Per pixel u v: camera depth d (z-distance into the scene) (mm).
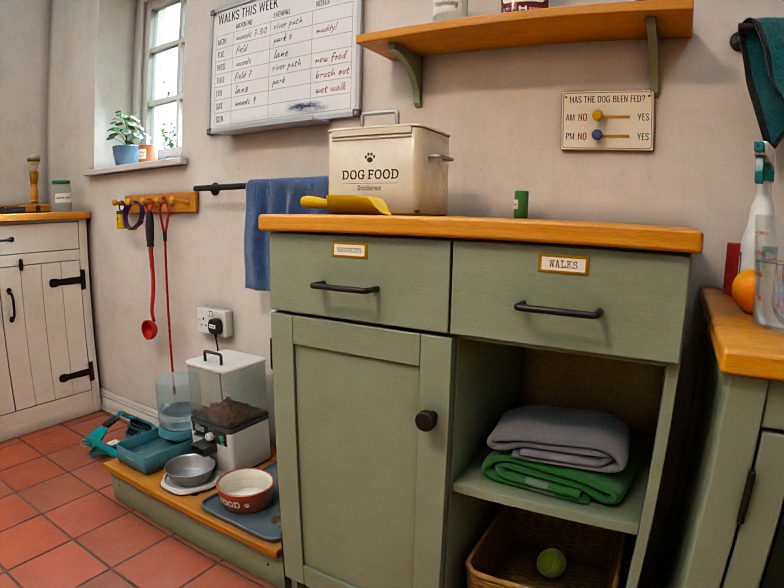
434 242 804
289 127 1452
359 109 1334
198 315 1727
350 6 1304
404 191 973
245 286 1522
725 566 532
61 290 1986
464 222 757
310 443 1002
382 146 980
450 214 1270
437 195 1040
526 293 745
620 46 1015
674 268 640
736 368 492
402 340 857
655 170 1025
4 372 1788
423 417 819
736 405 509
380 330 876
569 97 1076
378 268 860
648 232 635
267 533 1183
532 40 1068
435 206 1036
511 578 1075
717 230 981
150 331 1841
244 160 1574
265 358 1524
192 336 1815
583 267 698
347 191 1029
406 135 952
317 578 1048
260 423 1524
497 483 874
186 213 1742
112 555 1222
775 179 908
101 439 1740
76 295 2051
